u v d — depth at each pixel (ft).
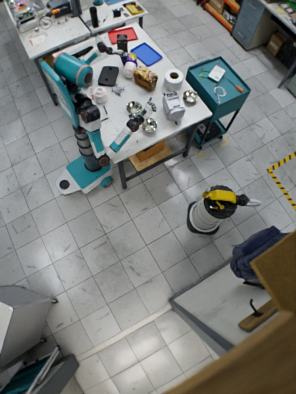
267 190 8.553
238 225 8.132
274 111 9.665
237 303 3.540
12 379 5.371
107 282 7.473
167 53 10.503
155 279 7.537
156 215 8.180
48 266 7.569
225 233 8.039
